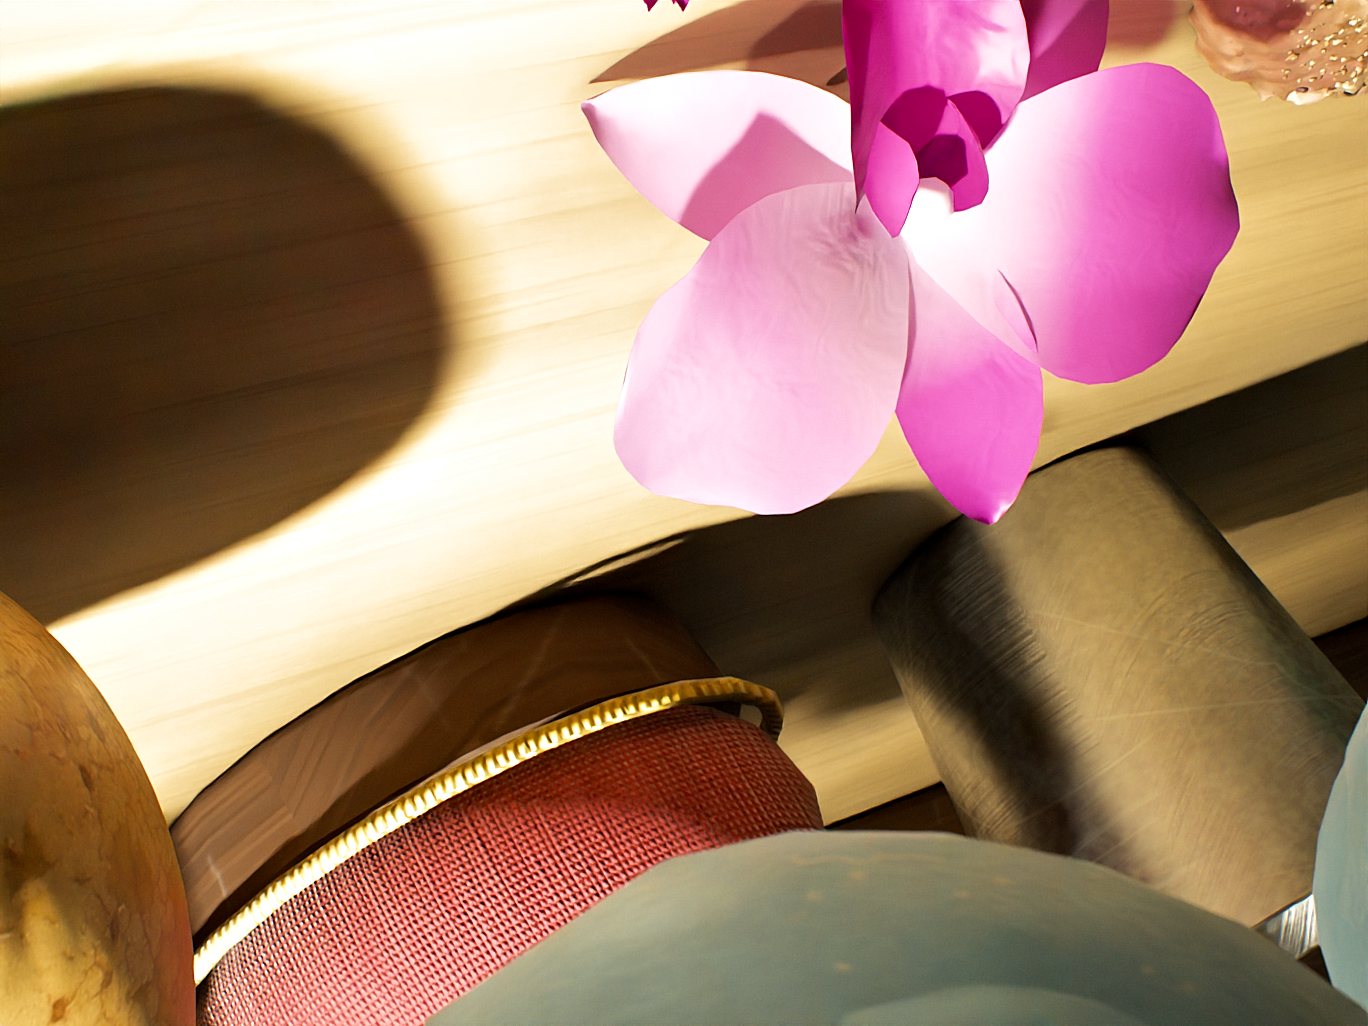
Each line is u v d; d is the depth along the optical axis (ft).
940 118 0.802
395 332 0.850
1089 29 0.829
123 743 0.696
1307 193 1.156
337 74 0.714
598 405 0.973
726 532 1.147
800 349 0.800
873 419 0.818
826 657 1.369
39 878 0.628
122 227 0.723
